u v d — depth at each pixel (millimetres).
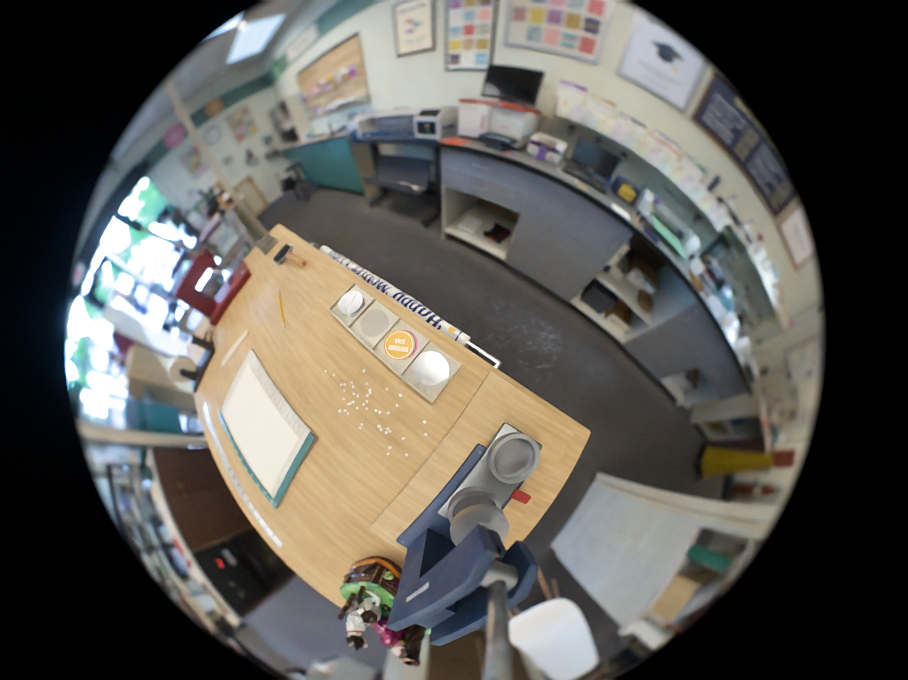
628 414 1051
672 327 704
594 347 1268
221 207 820
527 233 1079
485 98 722
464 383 311
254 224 970
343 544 190
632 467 875
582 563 417
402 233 1688
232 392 278
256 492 203
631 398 1097
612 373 1185
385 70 626
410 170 1370
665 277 816
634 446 943
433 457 248
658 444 905
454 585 63
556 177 647
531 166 675
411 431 282
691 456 748
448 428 284
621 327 1149
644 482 794
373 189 1987
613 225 650
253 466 222
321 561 162
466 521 147
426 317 425
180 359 209
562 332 1314
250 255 462
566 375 1195
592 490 830
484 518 148
